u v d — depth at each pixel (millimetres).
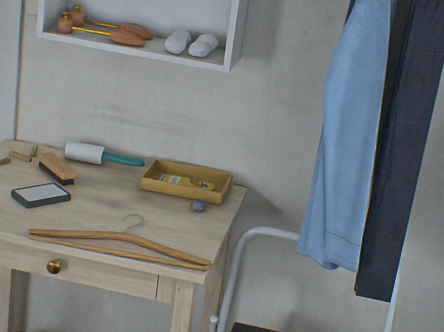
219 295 2688
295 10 2464
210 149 2638
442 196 2553
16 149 2663
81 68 2633
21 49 2649
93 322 2901
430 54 1854
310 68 2507
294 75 2522
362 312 2713
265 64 2527
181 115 2622
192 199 2502
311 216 2079
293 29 2482
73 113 2683
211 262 2171
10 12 2600
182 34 2470
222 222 2400
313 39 2480
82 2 2563
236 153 2627
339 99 1949
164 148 2664
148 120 2646
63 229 2246
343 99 1950
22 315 2943
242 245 2435
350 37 1912
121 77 2619
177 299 2189
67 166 2508
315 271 2699
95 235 2217
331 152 1986
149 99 2624
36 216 2291
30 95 2691
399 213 1975
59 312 2913
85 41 2423
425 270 2633
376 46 1896
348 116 1963
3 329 2869
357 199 1970
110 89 2637
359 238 1967
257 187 2649
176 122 2631
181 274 2136
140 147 2678
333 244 2042
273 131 2585
